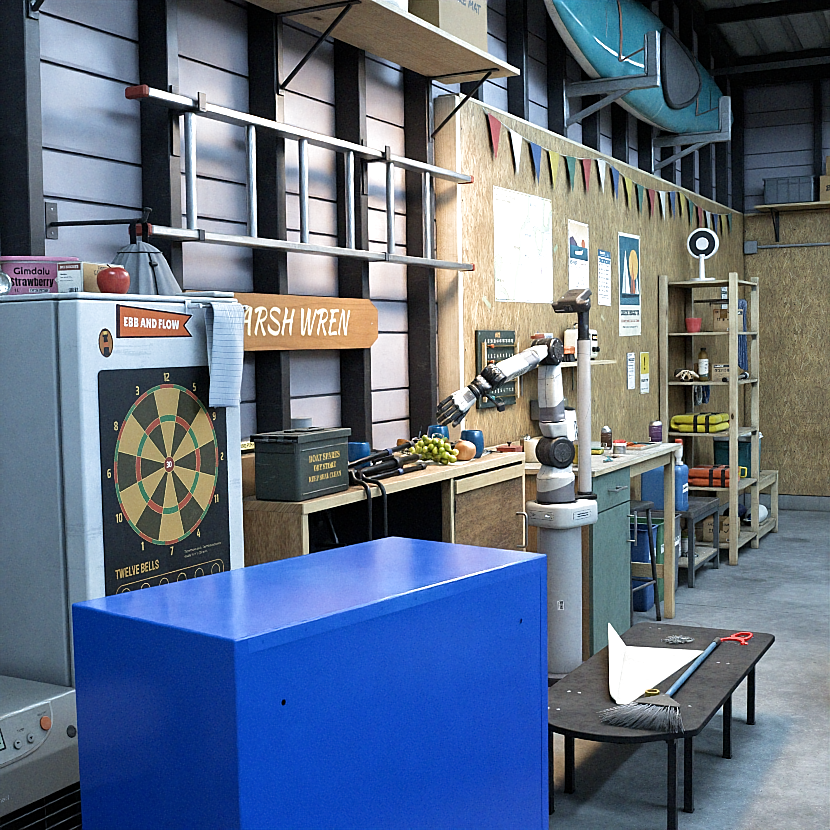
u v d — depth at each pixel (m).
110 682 1.771
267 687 1.636
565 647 4.417
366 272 4.106
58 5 2.916
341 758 1.759
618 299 6.619
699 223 8.237
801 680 4.741
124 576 2.182
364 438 4.119
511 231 5.238
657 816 3.410
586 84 5.788
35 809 1.972
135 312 2.204
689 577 6.578
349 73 4.057
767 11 8.143
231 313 2.393
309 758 1.705
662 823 3.359
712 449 8.648
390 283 4.467
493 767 2.070
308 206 3.650
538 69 5.780
